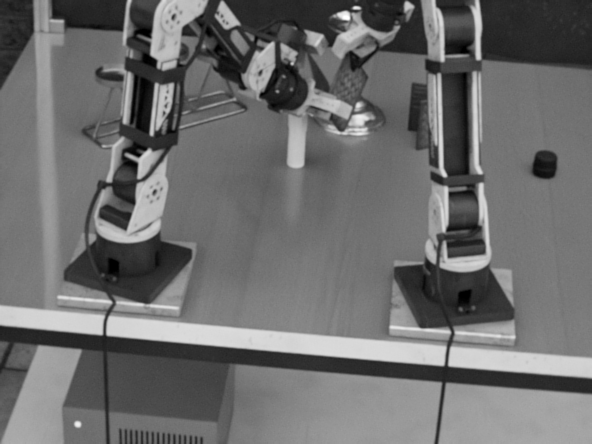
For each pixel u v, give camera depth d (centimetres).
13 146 260.4
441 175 215.2
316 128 270.8
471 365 217.5
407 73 291.8
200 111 274.4
